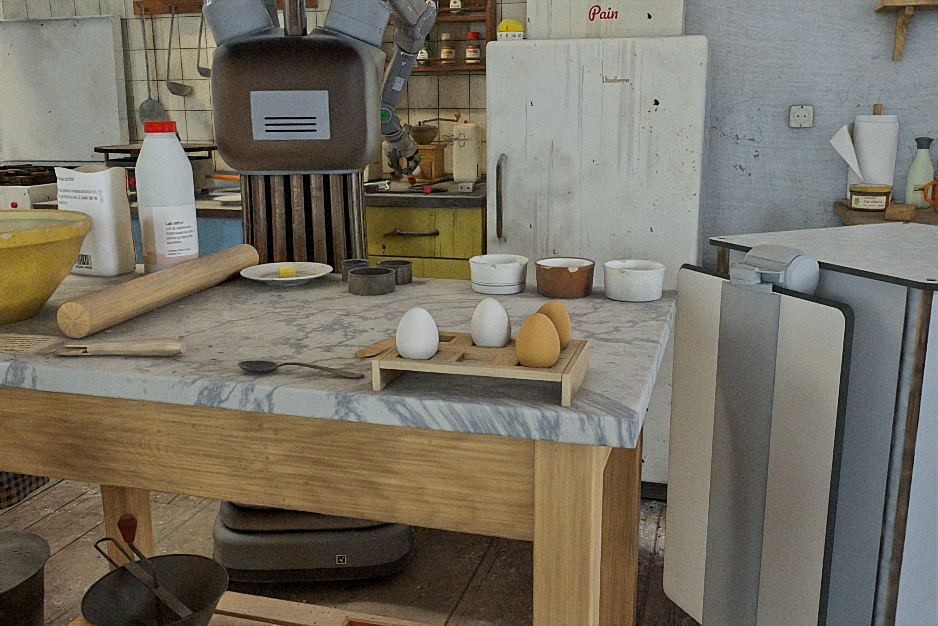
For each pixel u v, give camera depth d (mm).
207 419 982
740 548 1291
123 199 1463
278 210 1968
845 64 2583
